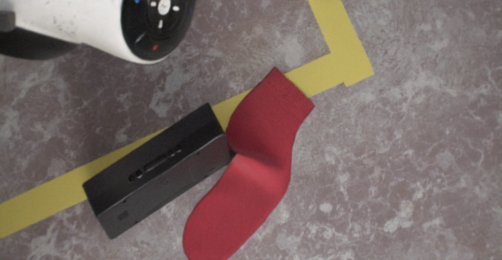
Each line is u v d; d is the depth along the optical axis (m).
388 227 0.865
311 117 0.921
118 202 0.841
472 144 0.889
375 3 0.968
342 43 0.952
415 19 0.954
